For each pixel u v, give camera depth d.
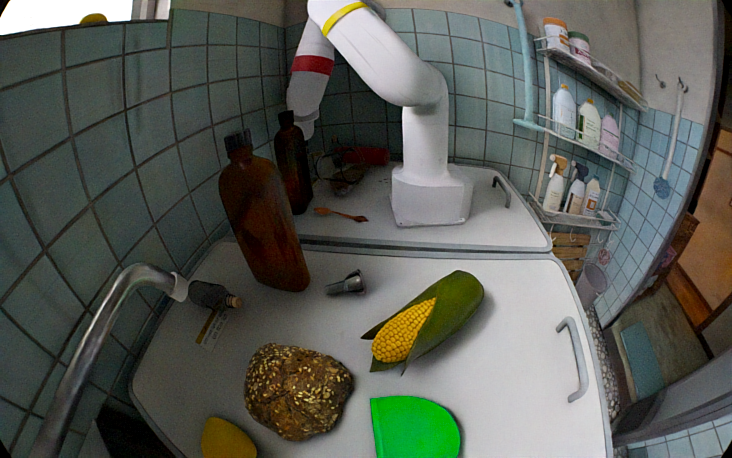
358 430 0.135
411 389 0.171
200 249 0.360
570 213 0.551
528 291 0.244
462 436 0.111
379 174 0.605
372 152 0.633
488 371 0.168
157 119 0.193
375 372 0.192
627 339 0.320
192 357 0.179
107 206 0.122
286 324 0.245
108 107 0.075
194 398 0.128
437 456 0.092
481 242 0.344
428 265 0.315
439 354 0.200
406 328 0.180
